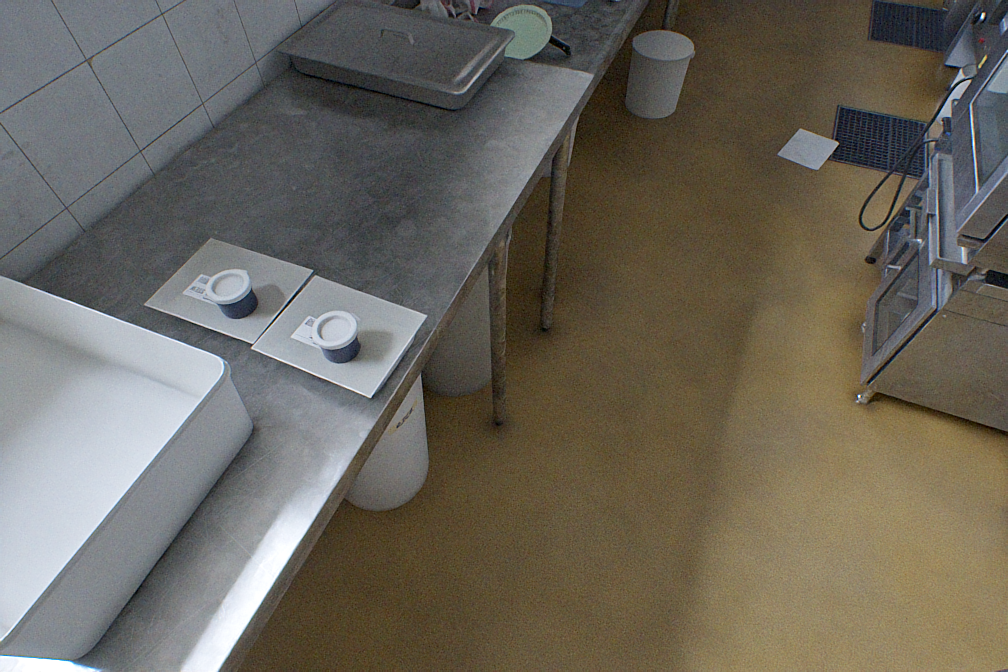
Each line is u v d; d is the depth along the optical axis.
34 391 0.950
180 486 0.774
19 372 0.973
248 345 1.003
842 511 1.875
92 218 1.203
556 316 2.369
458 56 1.445
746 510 1.881
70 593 0.652
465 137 1.354
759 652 1.638
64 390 0.950
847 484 1.929
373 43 1.490
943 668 1.609
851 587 1.738
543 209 2.756
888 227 2.372
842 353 2.242
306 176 1.276
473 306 1.709
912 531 1.834
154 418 0.917
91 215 1.199
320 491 0.845
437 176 1.270
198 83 1.334
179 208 1.218
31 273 1.125
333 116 1.412
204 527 0.815
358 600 1.733
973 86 1.690
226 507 0.832
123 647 0.726
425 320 1.031
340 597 1.739
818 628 1.673
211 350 0.998
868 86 3.349
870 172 2.888
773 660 1.626
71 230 1.170
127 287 1.087
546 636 1.669
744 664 1.621
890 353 1.879
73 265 1.123
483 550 1.815
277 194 1.241
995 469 1.953
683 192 2.816
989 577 1.749
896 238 2.342
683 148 3.024
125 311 1.053
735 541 1.822
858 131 3.101
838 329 2.311
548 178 2.892
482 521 1.870
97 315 0.849
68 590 0.648
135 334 0.846
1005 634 1.658
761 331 2.310
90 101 1.124
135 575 0.750
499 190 1.240
